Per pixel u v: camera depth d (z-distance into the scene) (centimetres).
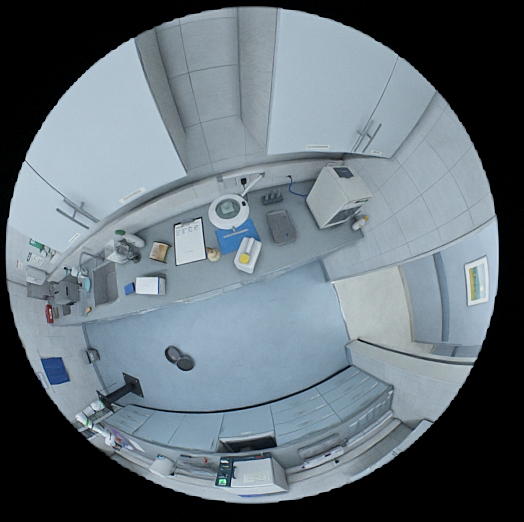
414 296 144.5
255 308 166.7
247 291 172.1
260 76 19.0
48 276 54.7
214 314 164.1
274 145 37.0
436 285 97.2
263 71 16.7
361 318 160.3
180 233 94.4
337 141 37.8
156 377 134.1
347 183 65.1
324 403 91.1
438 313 86.8
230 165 74.8
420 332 120.2
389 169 52.5
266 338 156.9
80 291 77.1
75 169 13.7
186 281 86.0
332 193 70.0
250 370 145.0
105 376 116.7
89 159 15.3
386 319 157.0
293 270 179.2
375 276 176.3
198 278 86.7
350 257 119.5
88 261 87.9
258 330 159.6
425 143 20.4
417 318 133.2
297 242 93.4
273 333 158.5
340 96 19.7
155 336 152.6
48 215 13.5
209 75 24.2
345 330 156.8
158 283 77.1
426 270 117.9
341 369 140.7
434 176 24.9
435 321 90.2
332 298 169.2
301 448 43.6
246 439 68.0
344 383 107.7
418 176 35.2
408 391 35.2
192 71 20.2
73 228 27.2
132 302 80.7
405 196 49.2
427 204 35.8
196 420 97.9
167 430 68.0
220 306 166.9
